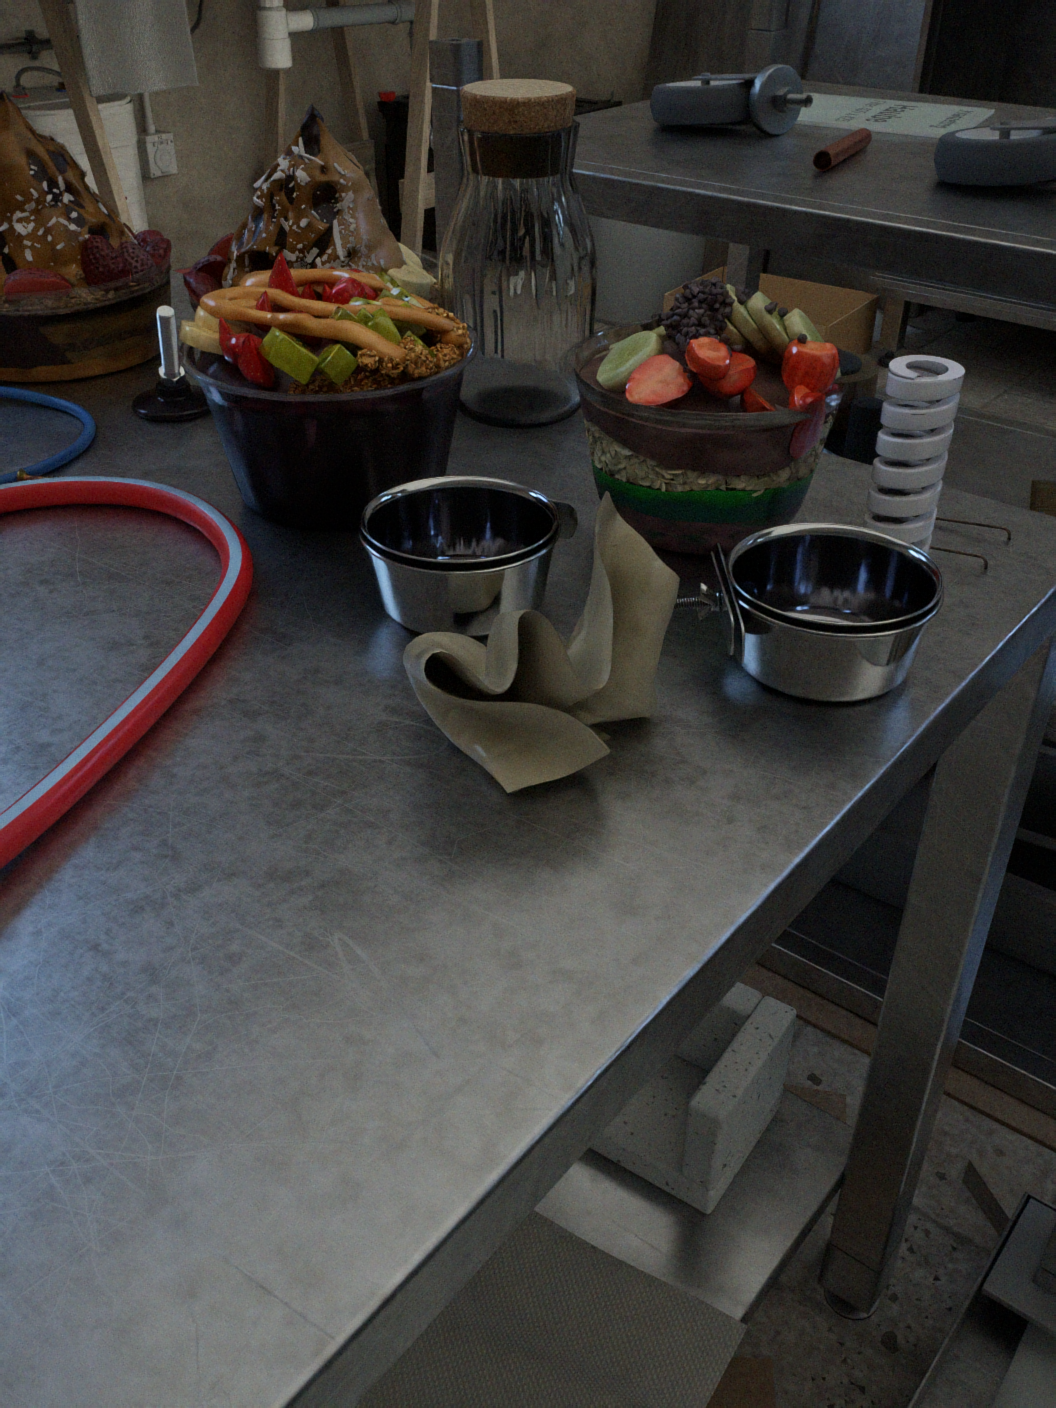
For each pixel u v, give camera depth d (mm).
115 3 1994
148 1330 286
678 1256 814
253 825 432
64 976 375
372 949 384
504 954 383
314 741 472
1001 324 2901
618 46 3248
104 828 431
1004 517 628
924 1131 820
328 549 599
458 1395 739
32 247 751
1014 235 810
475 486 567
